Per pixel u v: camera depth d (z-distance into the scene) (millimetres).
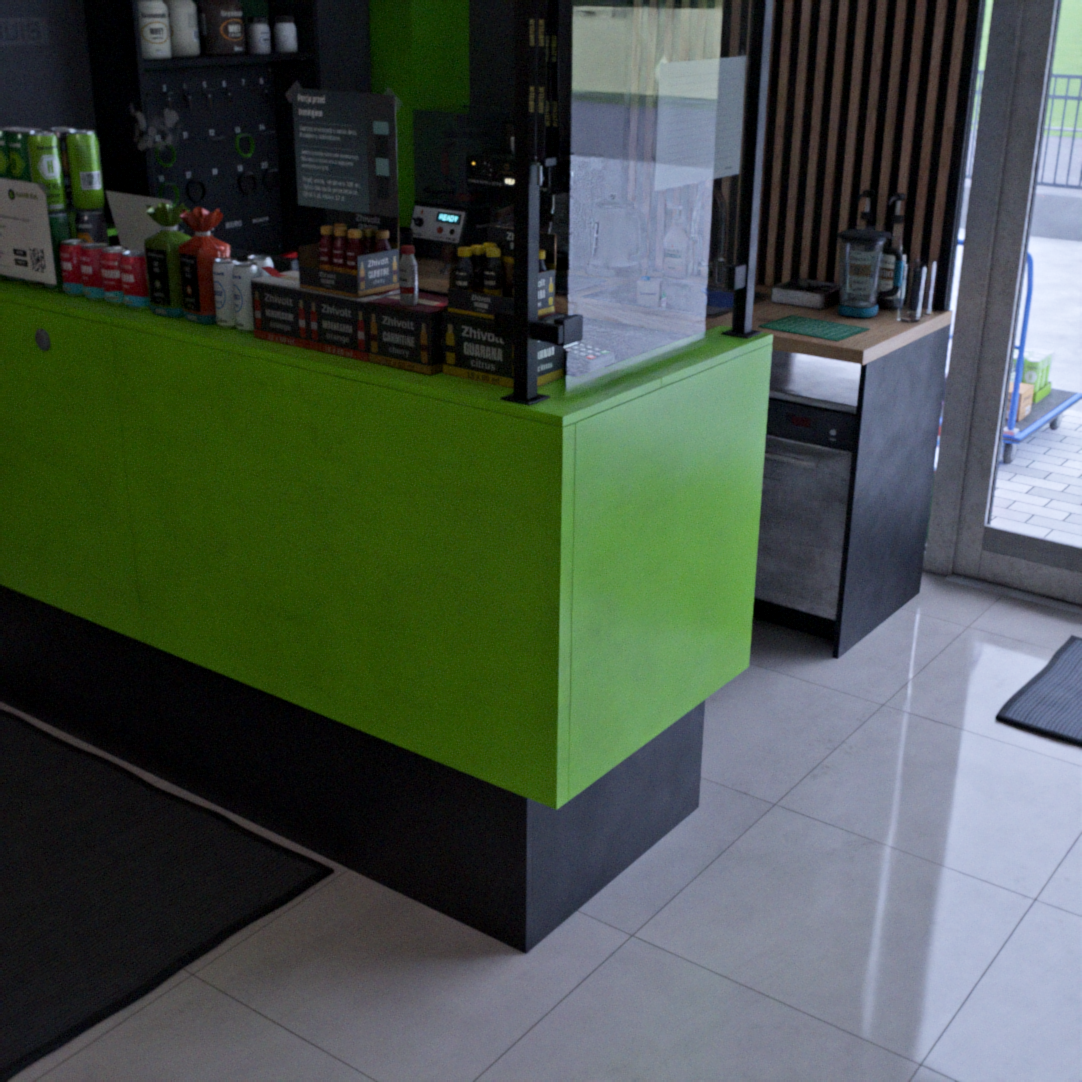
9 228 3120
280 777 3082
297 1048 2533
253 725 3084
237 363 2748
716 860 3080
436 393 2467
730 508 2884
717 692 3794
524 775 2619
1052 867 3070
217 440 2852
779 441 3901
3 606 3551
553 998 2663
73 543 3263
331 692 2876
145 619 3184
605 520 2501
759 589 4084
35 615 3475
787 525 3966
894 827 3206
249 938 2817
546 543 2420
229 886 2963
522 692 2558
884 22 3900
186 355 2831
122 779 3339
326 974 2719
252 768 3133
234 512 2888
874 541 4000
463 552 2542
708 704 3731
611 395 2437
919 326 3901
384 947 2796
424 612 2647
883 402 3818
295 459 2732
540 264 2461
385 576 2680
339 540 2726
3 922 2846
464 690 2645
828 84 4055
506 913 2779
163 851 3078
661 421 2579
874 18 3922
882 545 4058
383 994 2668
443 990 2680
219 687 3116
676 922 2879
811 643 4075
